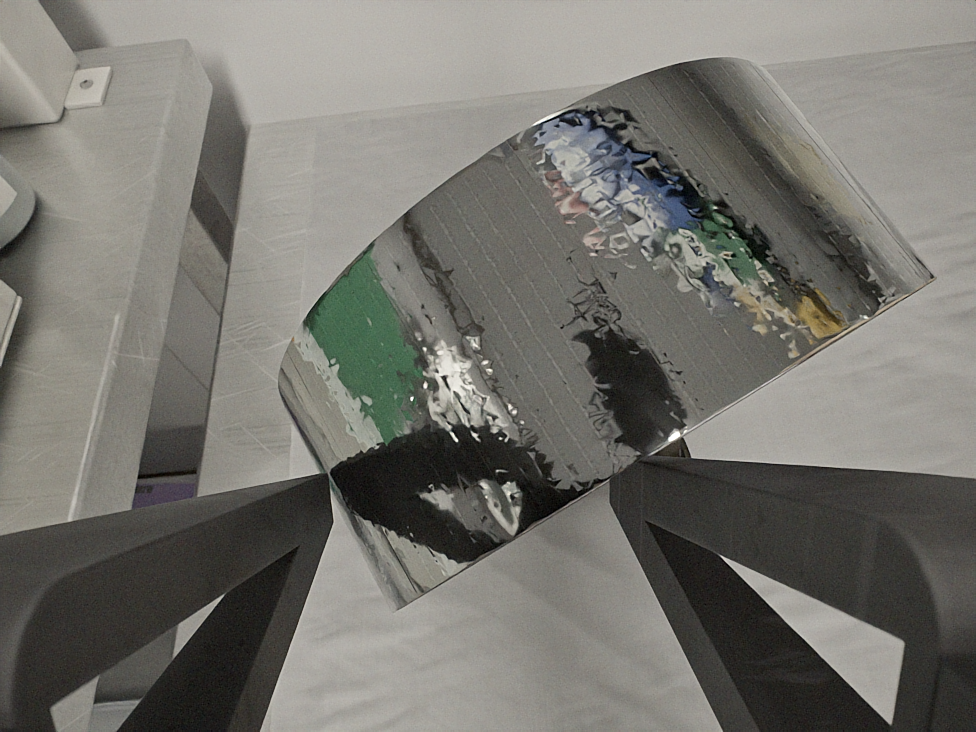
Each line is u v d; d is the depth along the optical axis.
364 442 0.111
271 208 0.451
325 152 0.471
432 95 0.539
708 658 0.093
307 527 0.114
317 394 0.118
